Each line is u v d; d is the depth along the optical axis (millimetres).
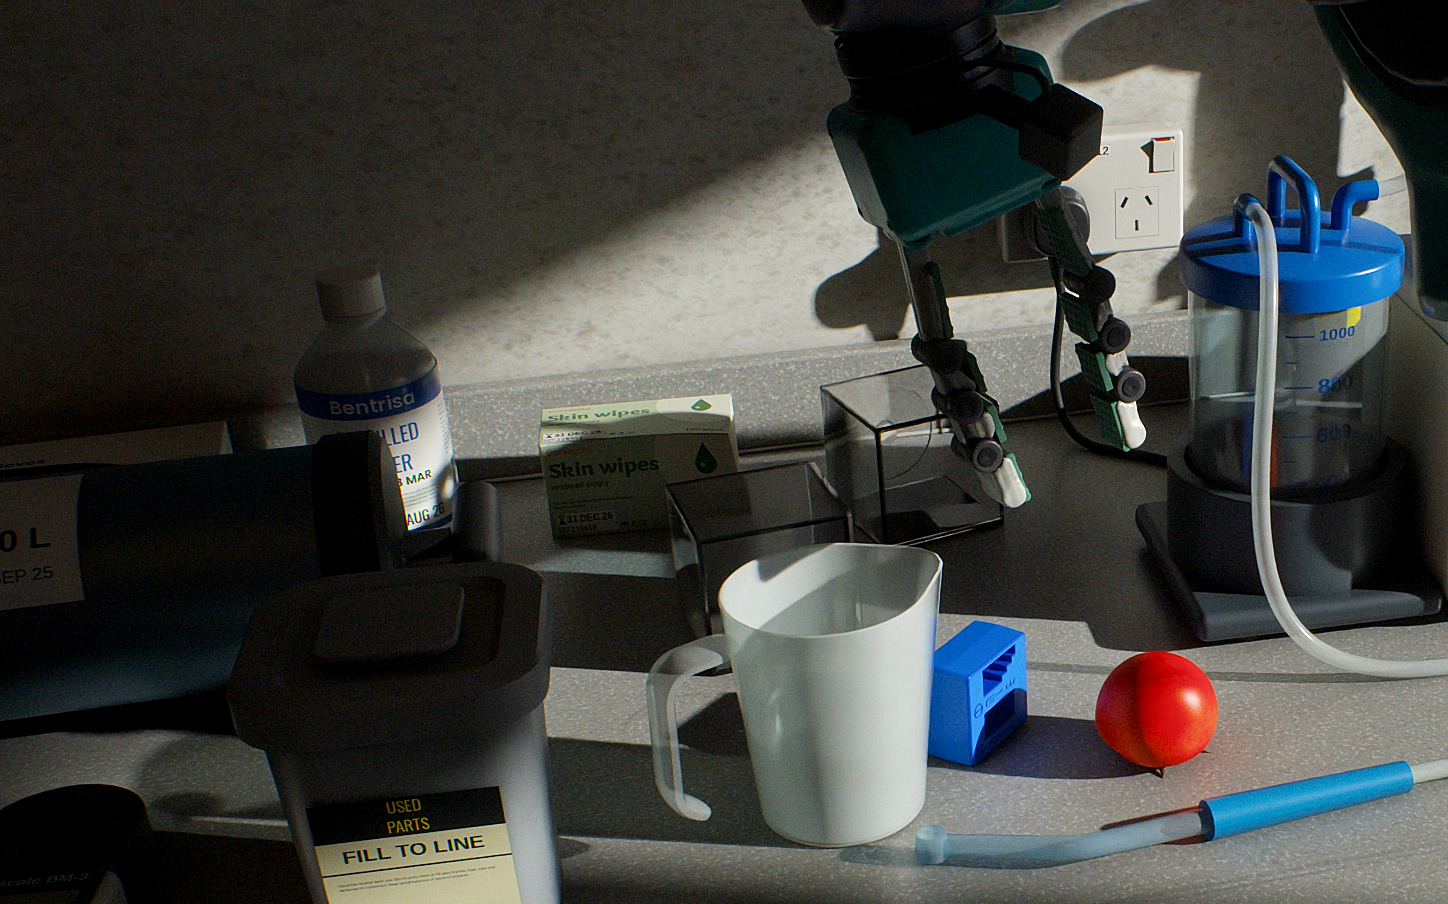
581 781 970
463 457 1258
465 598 835
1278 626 1079
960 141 816
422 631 789
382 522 973
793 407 1306
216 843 924
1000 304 1335
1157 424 1350
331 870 792
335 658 772
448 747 778
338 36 1149
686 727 1013
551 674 1059
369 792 780
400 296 1222
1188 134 1320
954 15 701
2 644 934
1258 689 1045
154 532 950
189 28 1125
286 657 788
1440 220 370
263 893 891
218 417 1206
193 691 990
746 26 1210
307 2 1136
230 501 963
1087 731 1009
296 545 963
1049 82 827
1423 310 384
